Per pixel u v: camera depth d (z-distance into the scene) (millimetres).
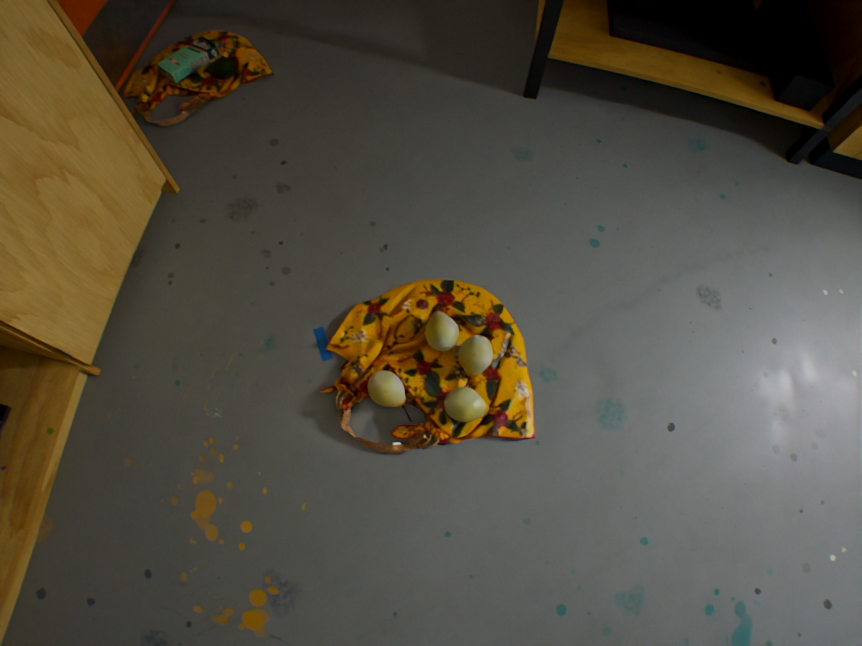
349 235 1197
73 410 1003
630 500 995
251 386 1056
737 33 1264
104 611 864
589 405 1068
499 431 1028
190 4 1530
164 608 876
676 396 1081
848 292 1203
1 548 815
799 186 1331
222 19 1496
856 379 1109
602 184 1284
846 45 1231
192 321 1104
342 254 1178
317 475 995
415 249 1190
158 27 1471
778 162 1360
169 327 1096
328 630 883
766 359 1121
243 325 1105
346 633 883
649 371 1100
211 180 1247
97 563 898
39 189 755
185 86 1352
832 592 920
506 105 1372
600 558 950
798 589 923
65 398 935
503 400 1047
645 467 1021
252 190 1237
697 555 952
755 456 1033
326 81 1386
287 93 1365
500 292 1157
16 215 716
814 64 1141
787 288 1197
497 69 1427
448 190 1255
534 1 1572
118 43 1297
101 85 847
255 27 1479
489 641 886
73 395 998
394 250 1187
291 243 1185
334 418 1039
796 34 1186
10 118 662
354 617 895
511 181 1273
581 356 1108
